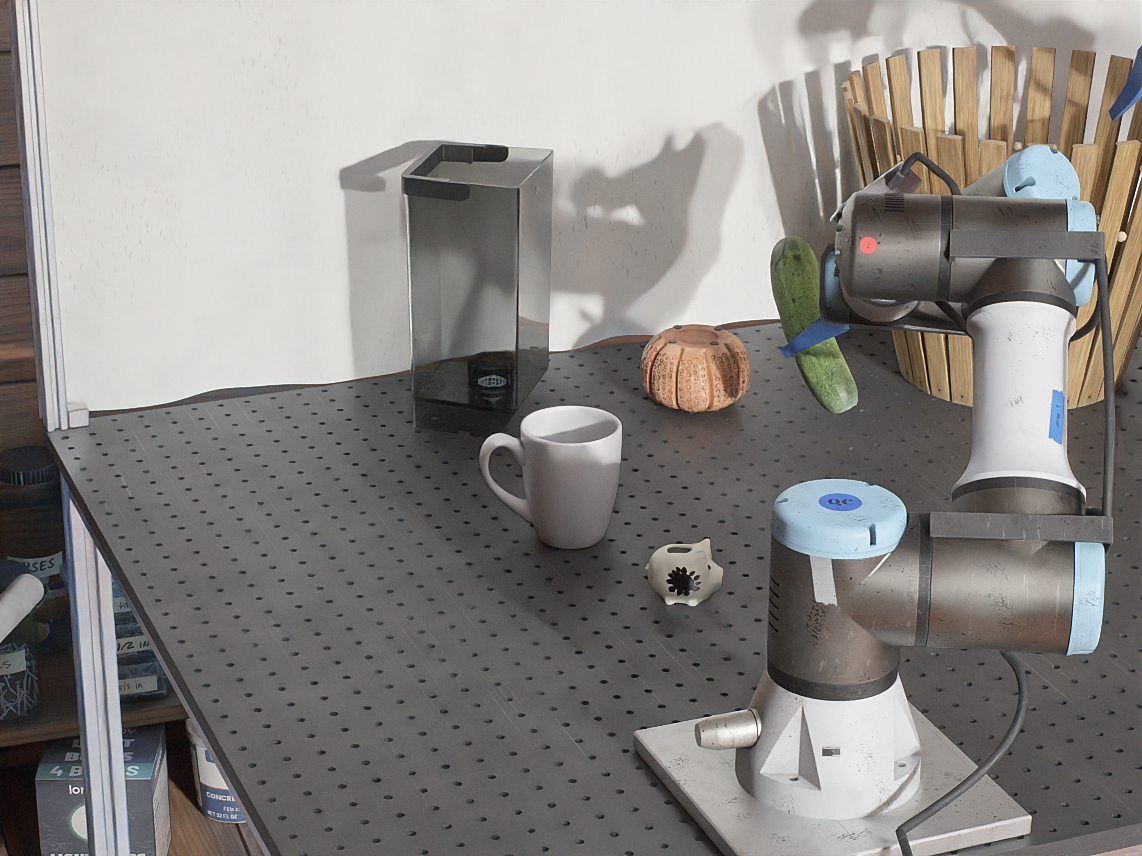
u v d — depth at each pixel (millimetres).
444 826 1807
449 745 1907
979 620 1739
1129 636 2070
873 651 1765
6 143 3146
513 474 2355
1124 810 1828
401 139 2497
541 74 2528
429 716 1946
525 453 2187
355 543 2220
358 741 1912
